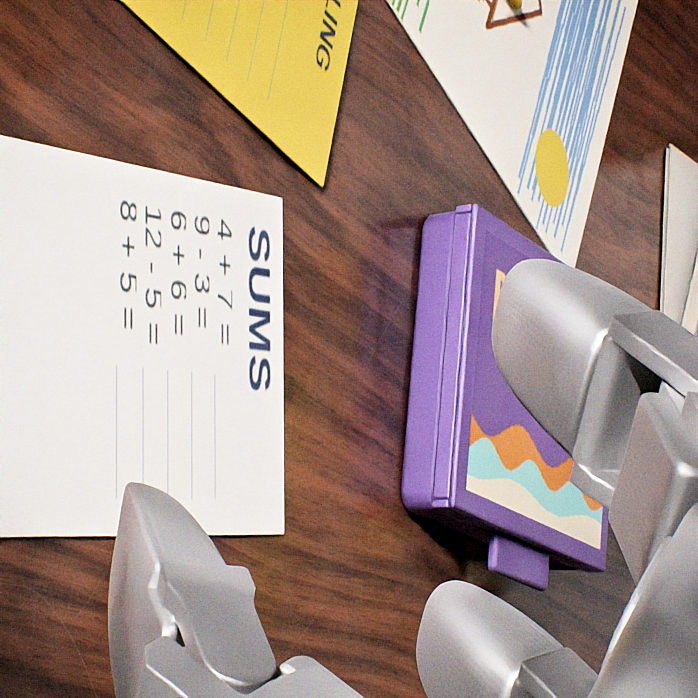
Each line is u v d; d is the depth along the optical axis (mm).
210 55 638
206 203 634
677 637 217
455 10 768
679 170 926
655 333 296
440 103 758
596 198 860
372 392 709
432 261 732
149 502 270
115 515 590
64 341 576
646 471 277
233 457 639
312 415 678
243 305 647
